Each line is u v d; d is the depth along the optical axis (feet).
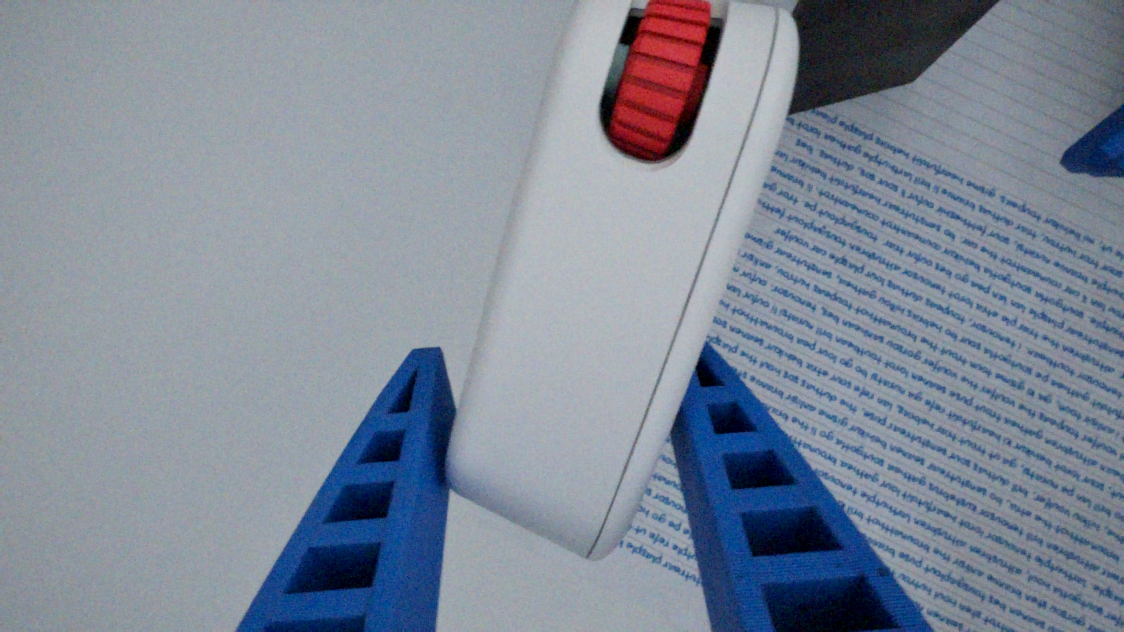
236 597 0.873
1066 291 0.885
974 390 0.878
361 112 0.913
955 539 0.866
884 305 0.887
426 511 0.298
